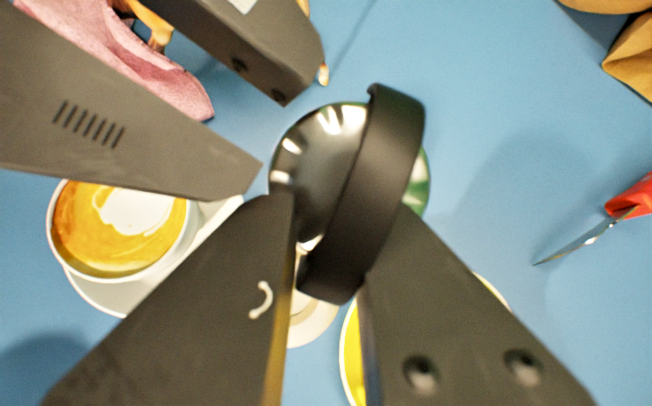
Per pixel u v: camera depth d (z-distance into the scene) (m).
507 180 0.328
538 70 0.360
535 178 0.330
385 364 0.057
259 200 0.098
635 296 0.306
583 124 0.347
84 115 0.074
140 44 0.289
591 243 0.316
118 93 0.077
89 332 0.280
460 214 0.318
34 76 0.071
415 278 0.074
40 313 0.282
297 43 0.097
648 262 0.314
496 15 0.376
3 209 0.301
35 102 0.071
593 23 0.379
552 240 0.315
